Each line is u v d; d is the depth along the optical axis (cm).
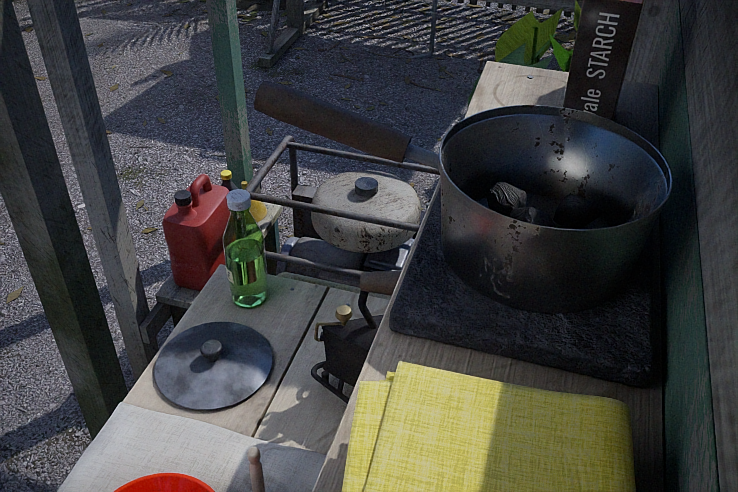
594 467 36.5
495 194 56.7
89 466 92.5
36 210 128.2
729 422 32.8
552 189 59.4
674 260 52.6
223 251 201.4
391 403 39.4
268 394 103.4
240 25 409.0
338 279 191.6
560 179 58.7
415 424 38.5
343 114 52.1
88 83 153.3
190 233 186.8
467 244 49.0
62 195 132.8
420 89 353.6
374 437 38.1
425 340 50.1
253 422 99.6
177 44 388.0
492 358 48.9
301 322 114.5
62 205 133.4
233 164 241.3
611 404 39.5
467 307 49.9
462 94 350.5
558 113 56.0
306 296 119.1
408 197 192.9
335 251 206.4
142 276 245.4
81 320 146.4
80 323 146.3
